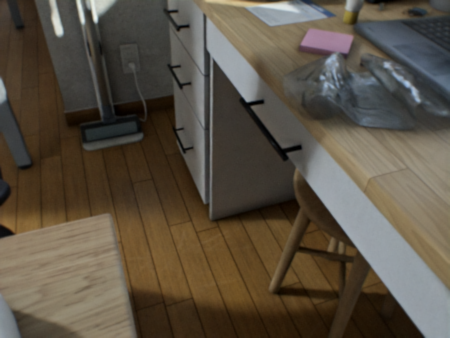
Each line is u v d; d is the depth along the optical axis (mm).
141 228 1246
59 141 1573
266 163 1194
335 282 1115
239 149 1117
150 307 1044
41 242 236
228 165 1142
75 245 235
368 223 439
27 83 1911
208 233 1238
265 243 1213
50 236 240
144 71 1627
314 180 535
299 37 675
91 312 204
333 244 1108
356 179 429
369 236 442
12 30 2384
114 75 1592
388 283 427
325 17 747
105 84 1471
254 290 1090
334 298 1078
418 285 383
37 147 1541
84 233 242
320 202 737
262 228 1258
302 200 745
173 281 1105
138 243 1202
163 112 1749
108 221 250
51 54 1455
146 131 1638
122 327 198
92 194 1354
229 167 1149
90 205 1315
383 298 1081
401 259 398
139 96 1692
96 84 1530
